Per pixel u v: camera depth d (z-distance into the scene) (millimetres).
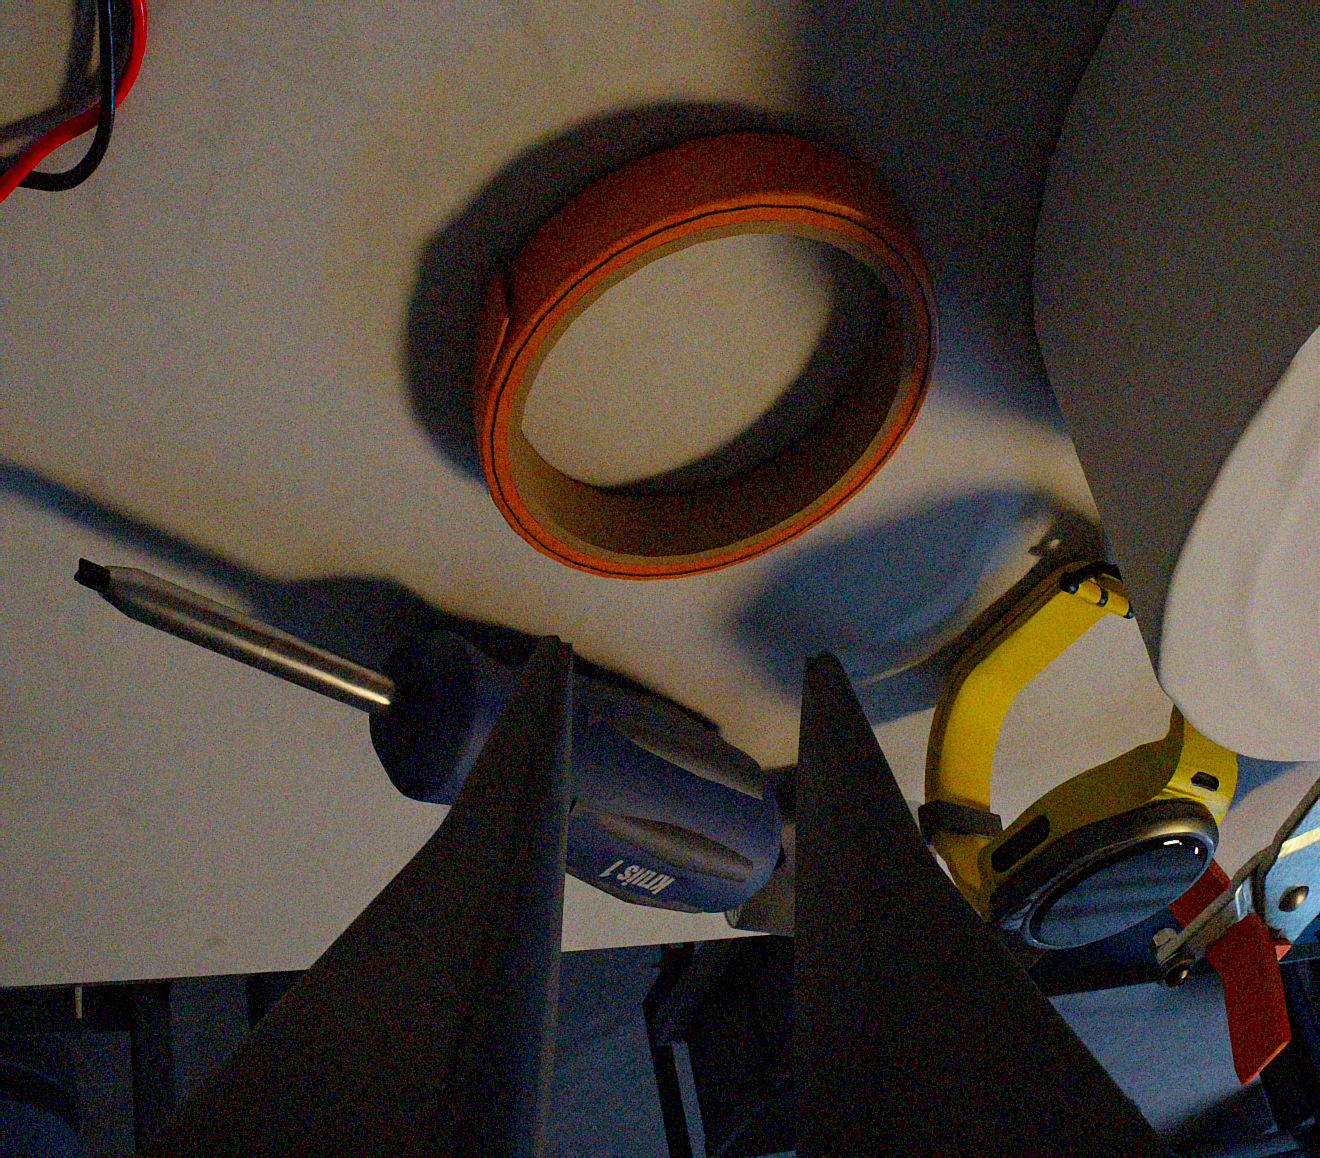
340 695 241
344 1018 90
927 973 97
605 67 191
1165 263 194
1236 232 182
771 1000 1839
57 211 185
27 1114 1836
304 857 312
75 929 311
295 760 286
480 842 106
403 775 250
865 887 104
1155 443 200
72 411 209
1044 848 276
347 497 237
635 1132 2919
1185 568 202
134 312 199
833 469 248
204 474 225
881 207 209
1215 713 237
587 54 189
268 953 339
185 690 261
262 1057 87
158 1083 895
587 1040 2513
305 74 180
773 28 193
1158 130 195
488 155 196
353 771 293
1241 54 182
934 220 225
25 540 225
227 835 299
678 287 222
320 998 91
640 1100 2792
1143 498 207
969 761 324
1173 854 280
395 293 209
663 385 237
